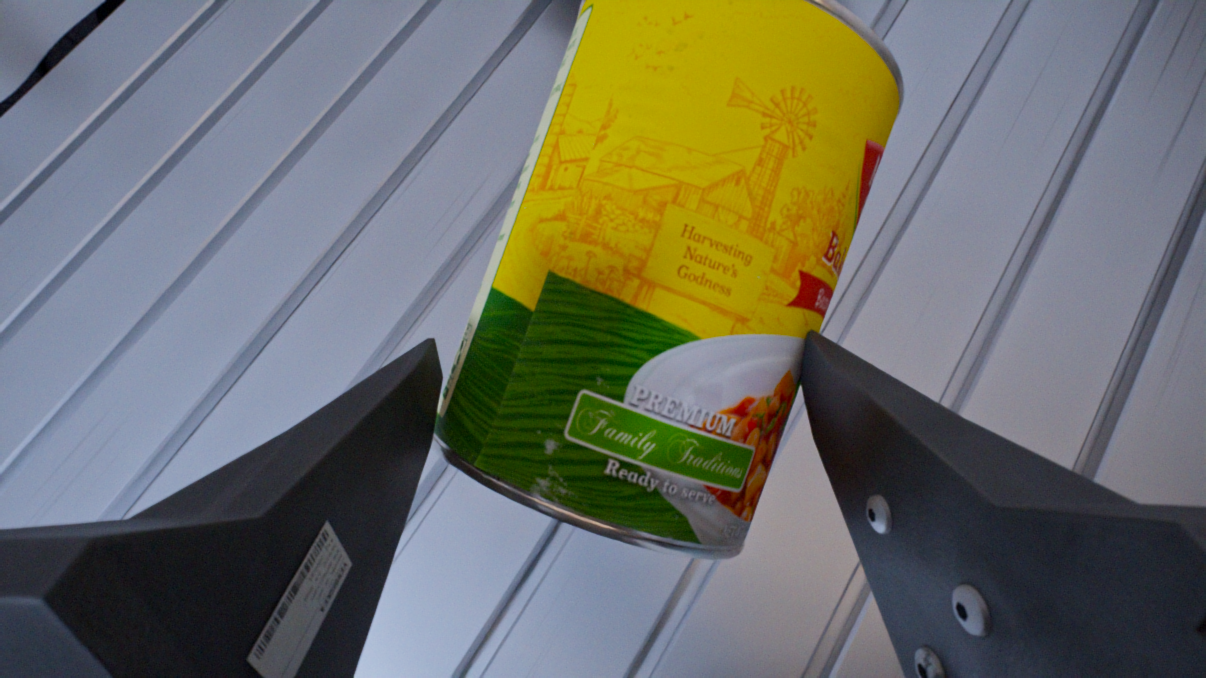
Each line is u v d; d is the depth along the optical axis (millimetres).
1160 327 276
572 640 250
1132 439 261
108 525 65
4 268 322
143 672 59
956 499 79
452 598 258
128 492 284
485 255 308
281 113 343
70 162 342
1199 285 281
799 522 259
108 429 291
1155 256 286
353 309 303
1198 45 321
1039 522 66
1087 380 270
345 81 348
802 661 243
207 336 303
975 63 327
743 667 243
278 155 335
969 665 80
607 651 248
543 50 346
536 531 264
